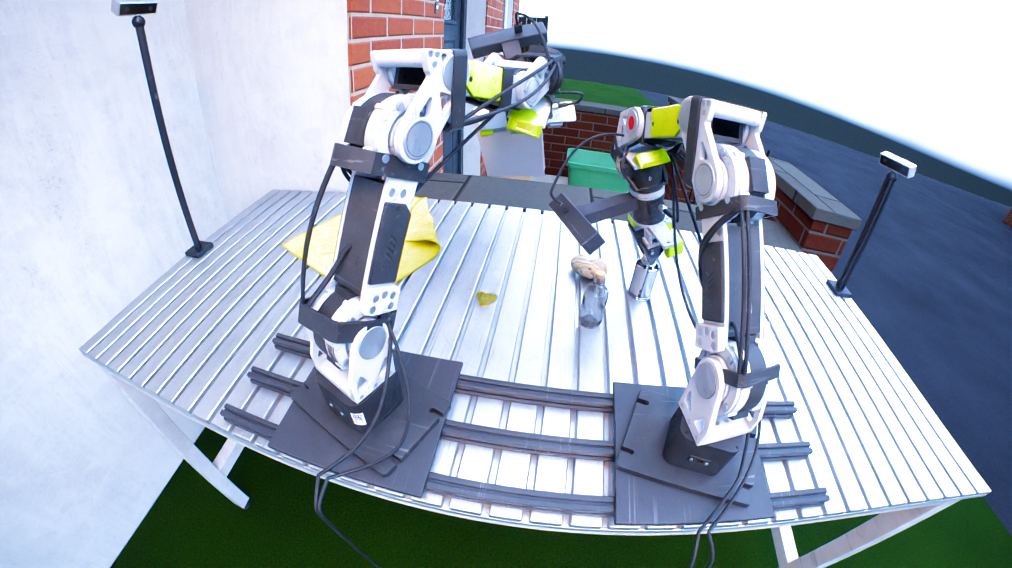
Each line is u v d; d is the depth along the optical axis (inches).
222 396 17.30
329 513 37.38
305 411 16.33
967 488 11.69
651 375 21.30
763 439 16.97
